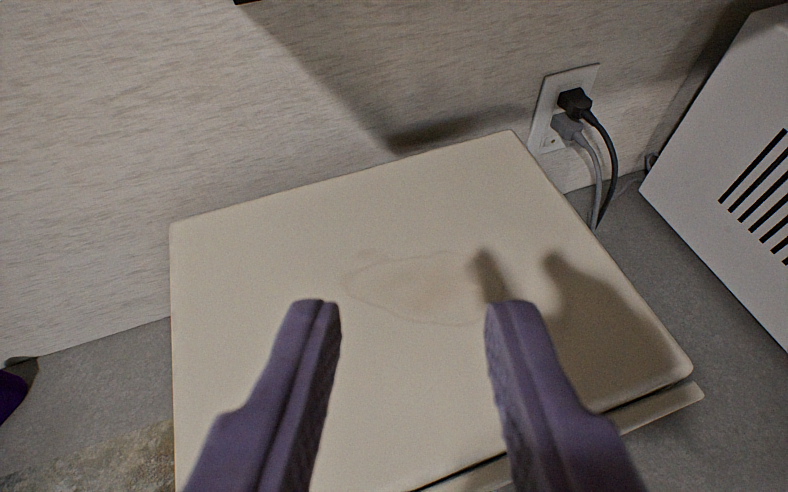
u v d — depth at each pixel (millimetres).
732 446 442
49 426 481
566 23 404
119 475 448
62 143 332
